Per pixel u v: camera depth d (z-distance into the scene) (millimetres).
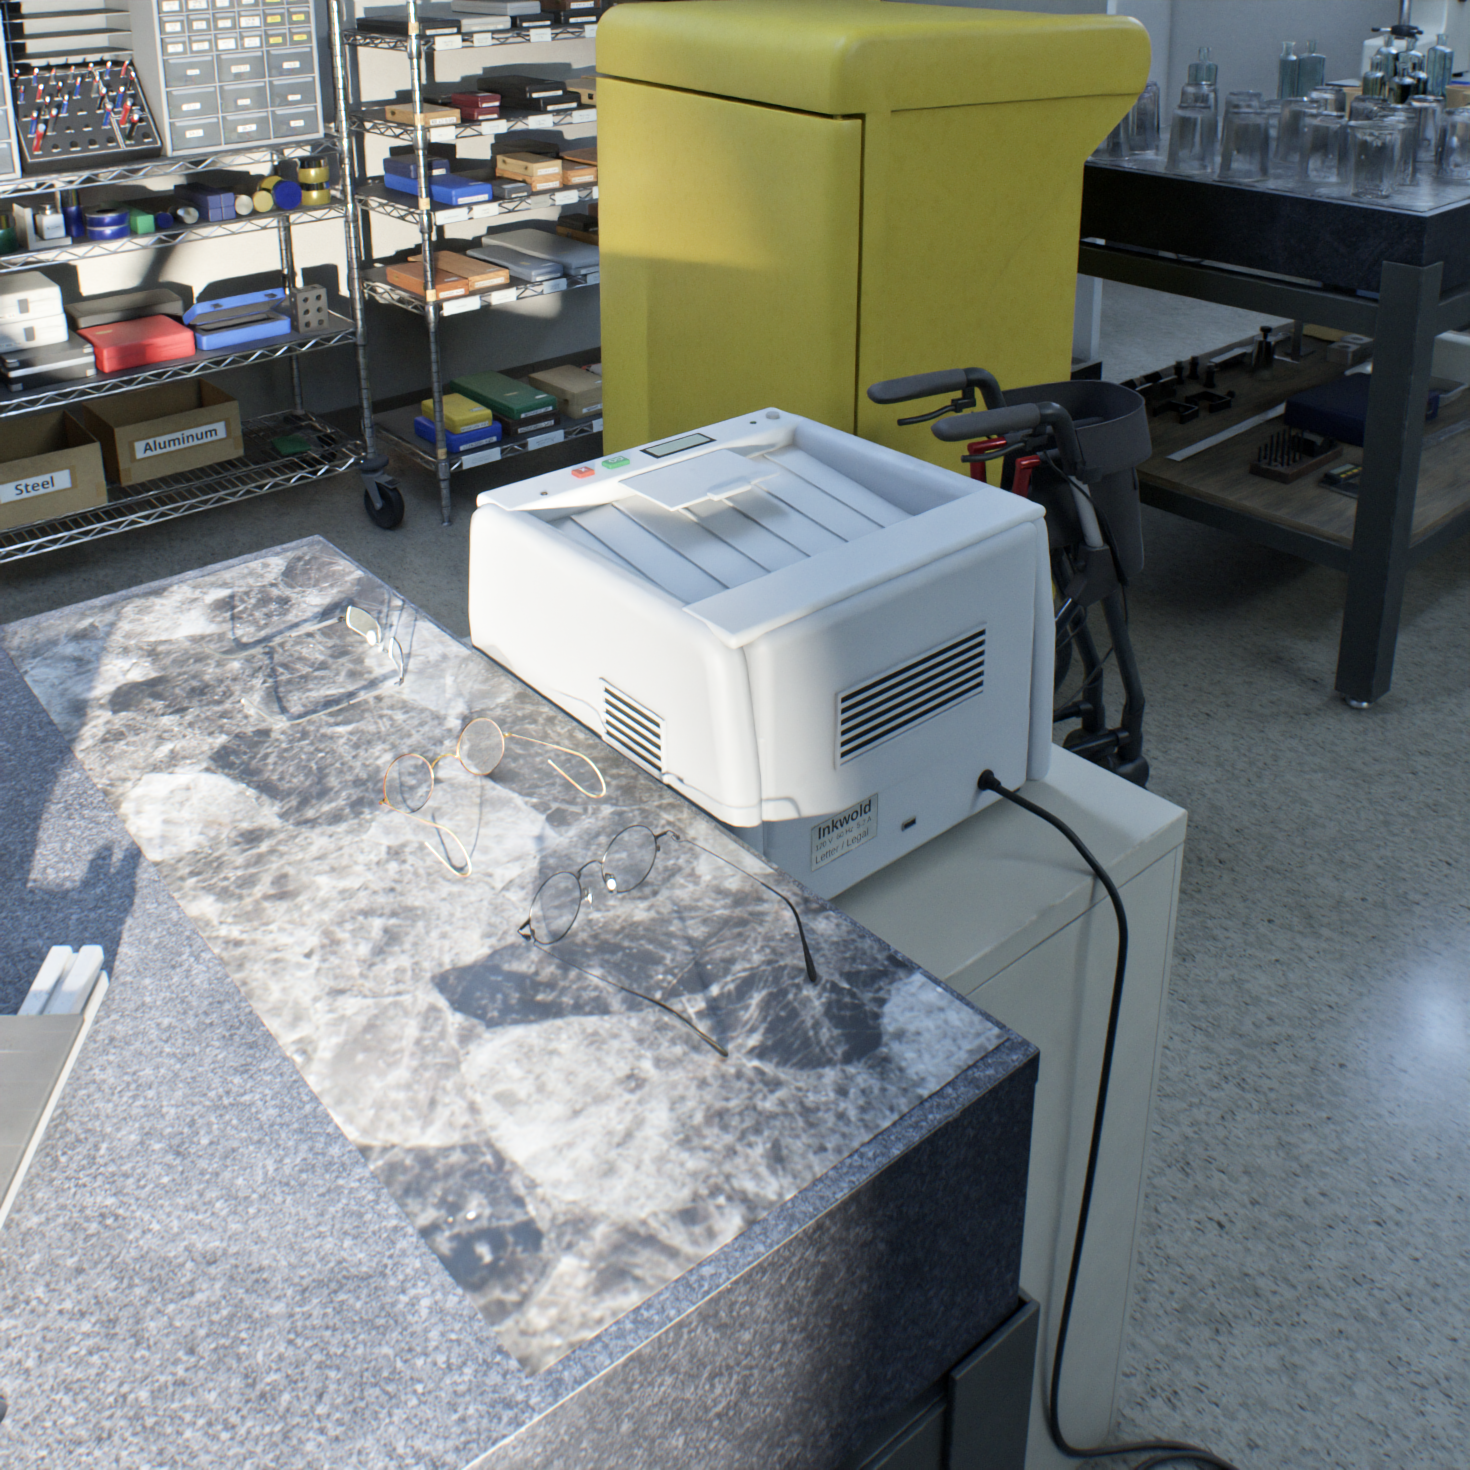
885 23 2240
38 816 995
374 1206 681
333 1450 560
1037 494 2005
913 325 2382
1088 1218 1234
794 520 1237
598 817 991
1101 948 1143
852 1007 809
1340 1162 1695
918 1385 770
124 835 974
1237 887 2214
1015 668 1163
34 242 3008
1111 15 2477
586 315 4715
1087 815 1188
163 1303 626
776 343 2414
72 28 3382
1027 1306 822
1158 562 3348
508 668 1198
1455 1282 1522
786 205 2335
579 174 3762
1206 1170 1696
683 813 994
